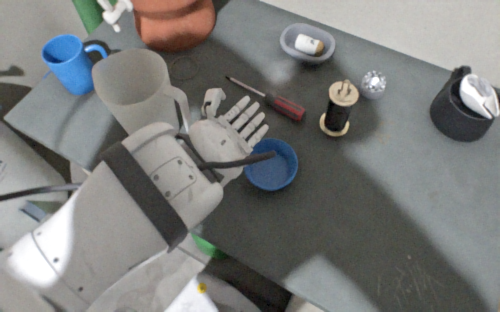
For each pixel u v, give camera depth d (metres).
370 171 0.632
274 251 0.564
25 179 1.220
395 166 0.636
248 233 0.580
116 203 0.283
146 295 1.340
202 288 0.987
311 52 0.747
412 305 0.522
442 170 0.631
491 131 0.670
